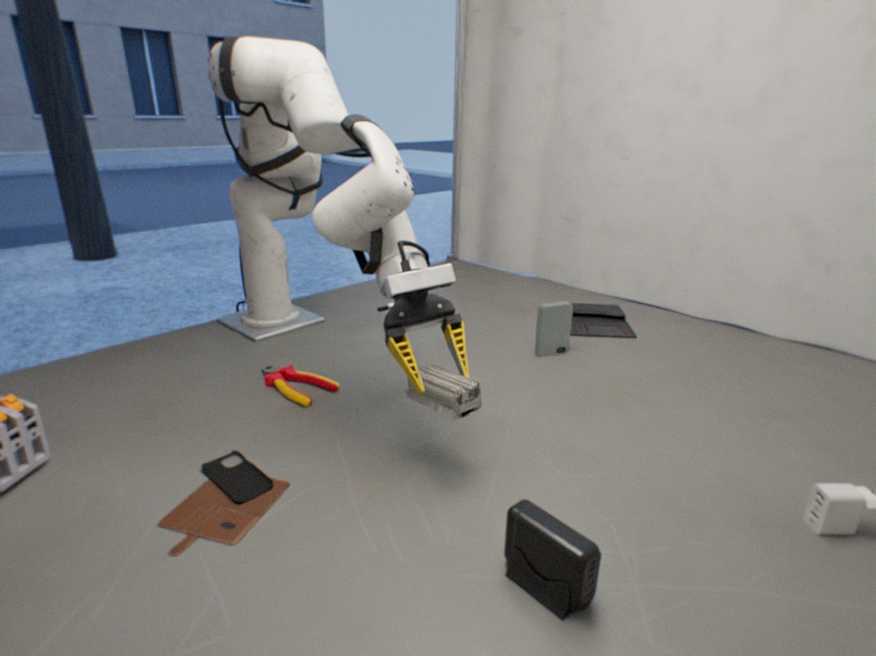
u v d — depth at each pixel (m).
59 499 0.706
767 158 1.169
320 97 0.790
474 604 0.563
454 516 0.682
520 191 1.602
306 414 0.900
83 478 0.744
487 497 0.715
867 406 0.951
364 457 0.793
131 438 0.832
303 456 0.793
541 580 0.566
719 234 1.261
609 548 0.637
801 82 1.100
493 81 1.577
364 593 0.574
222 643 0.521
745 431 0.871
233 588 0.579
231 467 0.762
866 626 0.550
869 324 1.117
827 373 1.066
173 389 0.974
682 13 1.209
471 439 0.838
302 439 0.833
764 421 0.900
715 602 0.571
